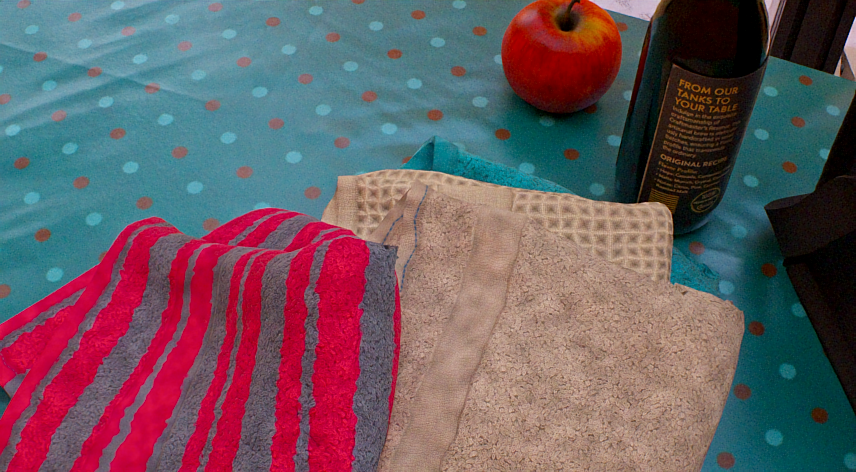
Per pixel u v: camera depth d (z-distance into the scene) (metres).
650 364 0.462
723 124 0.542
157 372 0.510
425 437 0.455
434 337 0.482
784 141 0.663
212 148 0.641
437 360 0.474
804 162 0.653
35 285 0.575
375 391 0.451
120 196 0.616
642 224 0.542
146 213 0.609
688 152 0.556
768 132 0.667
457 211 0.513
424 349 0.480
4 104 0.659
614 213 0.547
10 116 0.652
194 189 0.621
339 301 0.450
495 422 0.450
